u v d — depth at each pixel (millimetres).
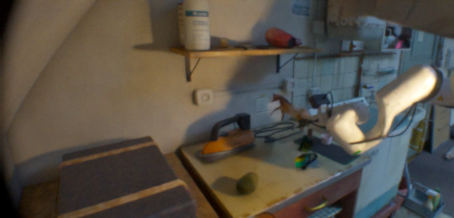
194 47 841
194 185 865
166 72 994
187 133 1116
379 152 1277
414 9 272
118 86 897
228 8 1082
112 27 835
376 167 1302
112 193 569
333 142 1191
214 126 1003
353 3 336
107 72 862
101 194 561
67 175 619
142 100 964
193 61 1050
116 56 868
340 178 943
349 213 1175
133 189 591
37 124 755
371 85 1918
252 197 785
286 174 916
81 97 828
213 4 1037
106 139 914
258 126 1353
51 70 749
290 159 1023
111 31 836
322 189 914
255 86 1274
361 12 335
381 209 1538
